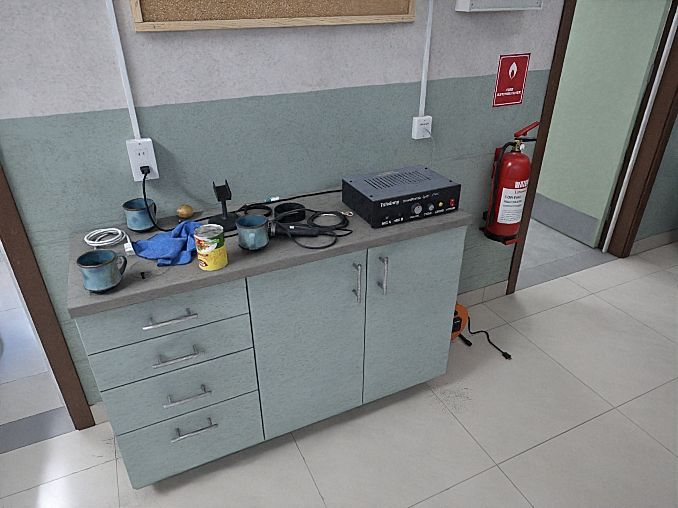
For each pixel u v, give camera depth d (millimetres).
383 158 1852
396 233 1457
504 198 2042
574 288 2629
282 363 1519
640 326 2336
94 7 1253
